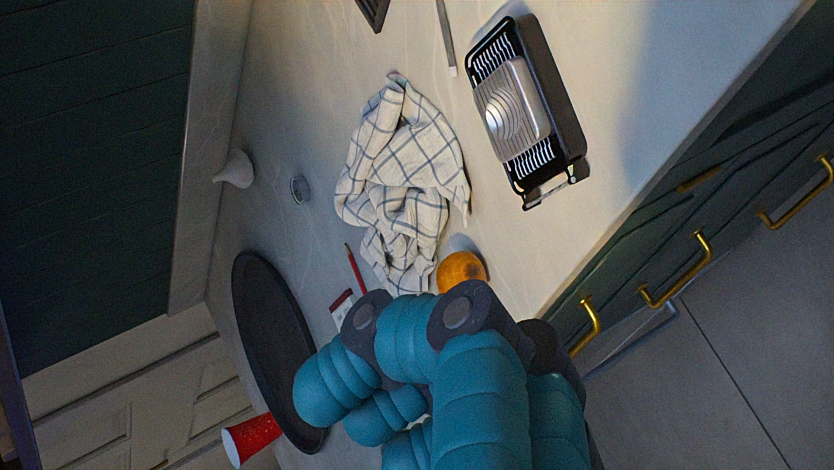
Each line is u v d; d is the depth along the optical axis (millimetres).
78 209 1342
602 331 1402
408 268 999
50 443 2131
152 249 1585
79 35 1050
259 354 1648
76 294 1551
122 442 2412
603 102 672
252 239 1491
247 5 1181
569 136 694
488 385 116
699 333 1888
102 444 2370
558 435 126
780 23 526
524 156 739
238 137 1396
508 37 704
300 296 1375
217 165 1471
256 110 1294
